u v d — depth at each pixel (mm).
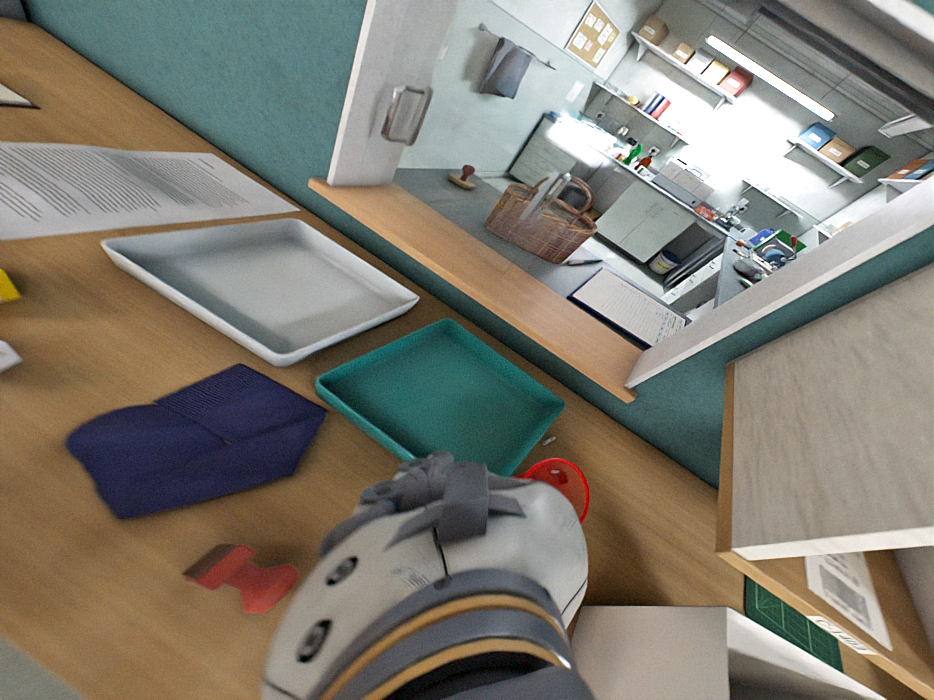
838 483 207
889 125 1830
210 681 225
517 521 115
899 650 228
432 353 503
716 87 2696
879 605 249
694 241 3574
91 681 206
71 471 262
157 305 375
